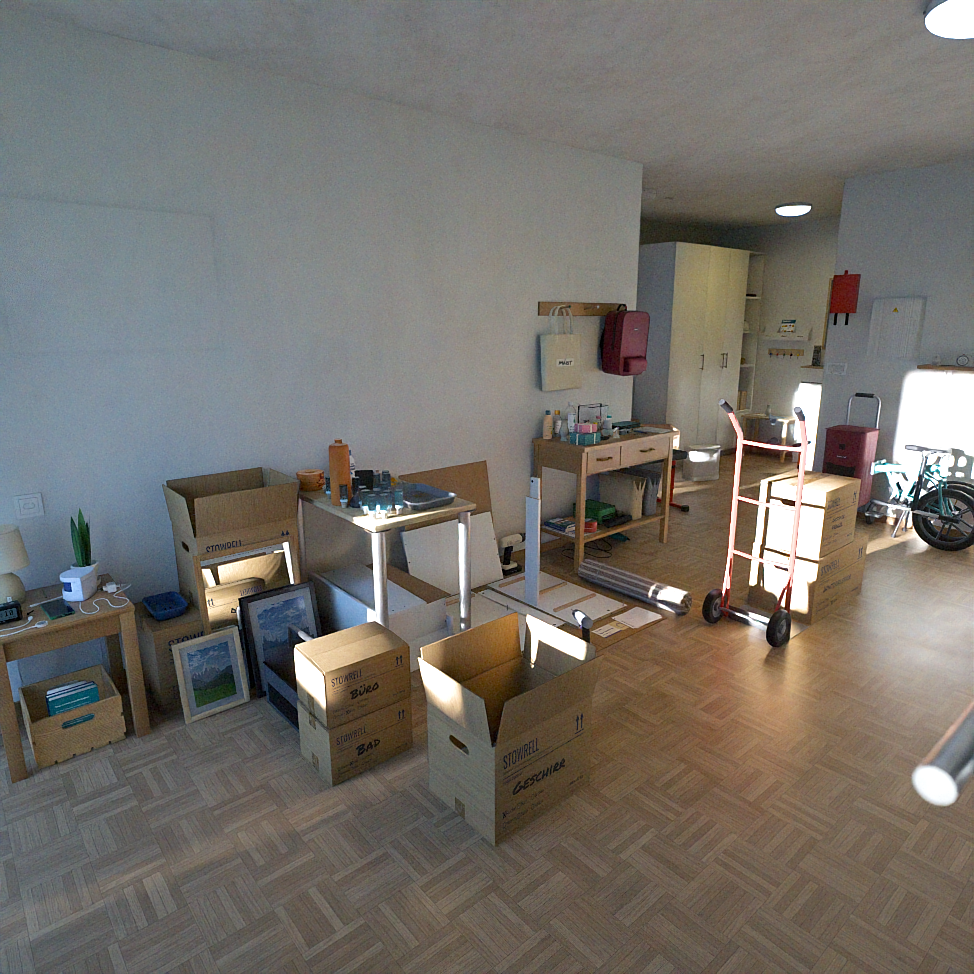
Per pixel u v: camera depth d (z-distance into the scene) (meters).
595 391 4.346
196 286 2.656
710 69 2.664
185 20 2.221
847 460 4.623
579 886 1.748
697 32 2.322
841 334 4.899
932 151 3.967
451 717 1.938
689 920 1.648
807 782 2.140
